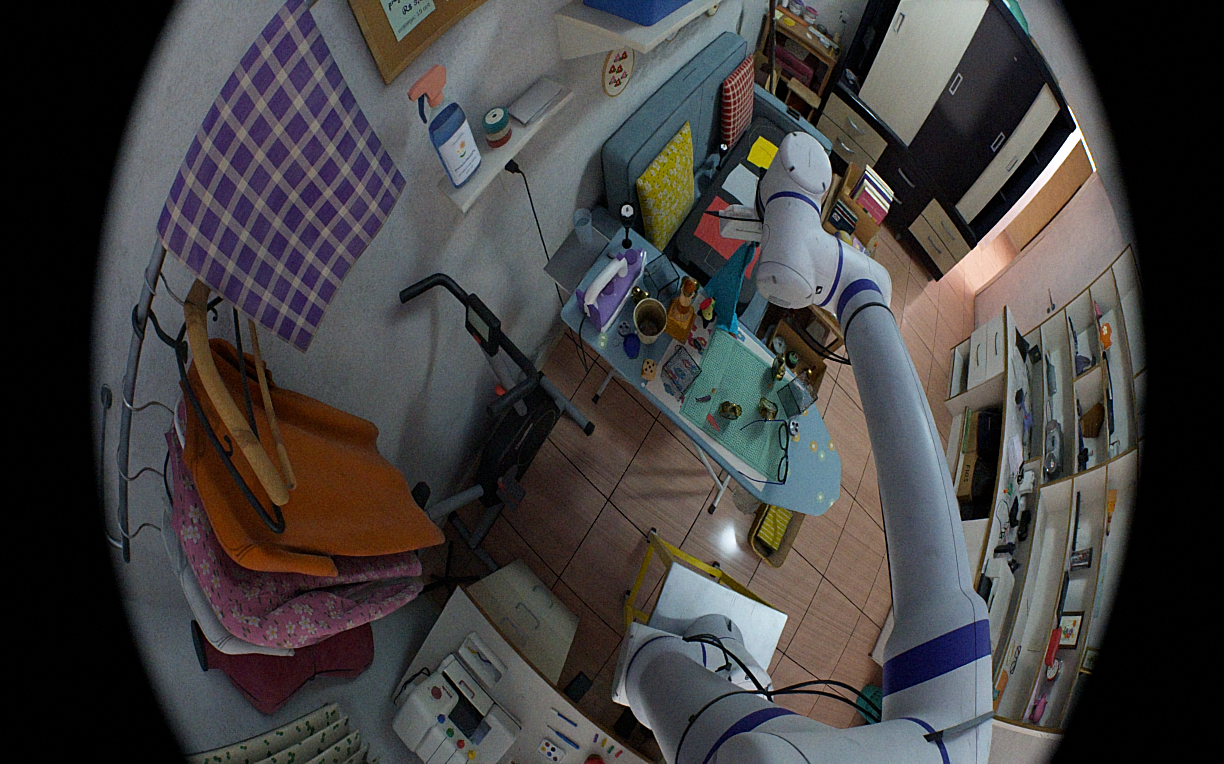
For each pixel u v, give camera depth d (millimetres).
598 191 1413
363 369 735
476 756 571
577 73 881
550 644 1066
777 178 464
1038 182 963
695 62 1290
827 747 100
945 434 1683
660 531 1638
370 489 531
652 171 1196
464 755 545
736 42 1355
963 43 690
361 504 469
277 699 274
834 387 1798
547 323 1659
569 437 1760
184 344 128
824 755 94
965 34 637
